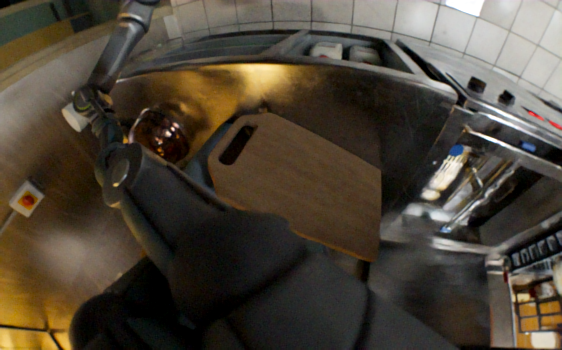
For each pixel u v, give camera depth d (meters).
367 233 0.315
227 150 0.393
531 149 0.239
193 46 0.757
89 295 0.615
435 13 0.548
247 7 0.833
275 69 0.316
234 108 0.416
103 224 0.875
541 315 0.486
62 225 0.615
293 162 0.342
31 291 0.408
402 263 0.617
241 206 0.271
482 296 0.444
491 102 0.221
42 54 0.357
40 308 0.430
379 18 0.694
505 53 0.488
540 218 0.307
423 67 0.408
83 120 0.555
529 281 0.483
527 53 0.410
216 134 0.405
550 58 0.338
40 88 0.408
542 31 0.288
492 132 0.335
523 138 0.289
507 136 0.316
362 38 0.696
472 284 0.490
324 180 0.345
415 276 0.573
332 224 0.302
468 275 0.519
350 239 0.298
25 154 0.413
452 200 0.582
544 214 0.294
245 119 0.361
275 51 0.437
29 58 0.316
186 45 0.757
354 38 0.710
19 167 0.394
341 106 0.336
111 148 0.058
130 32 0.285
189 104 0.440
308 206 0.305
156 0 0.288
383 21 0.699
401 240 0.634
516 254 0.455
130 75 0.407
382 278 0.593
